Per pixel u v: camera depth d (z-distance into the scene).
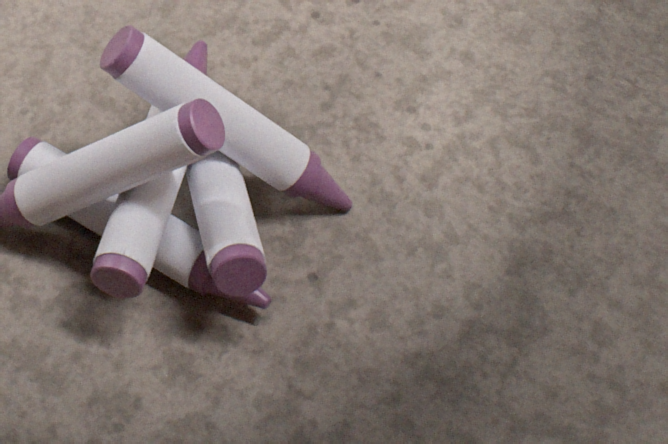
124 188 0.494
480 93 0.559
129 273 0.481
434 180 0.537
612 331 0.499
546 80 0.561
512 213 0.527
